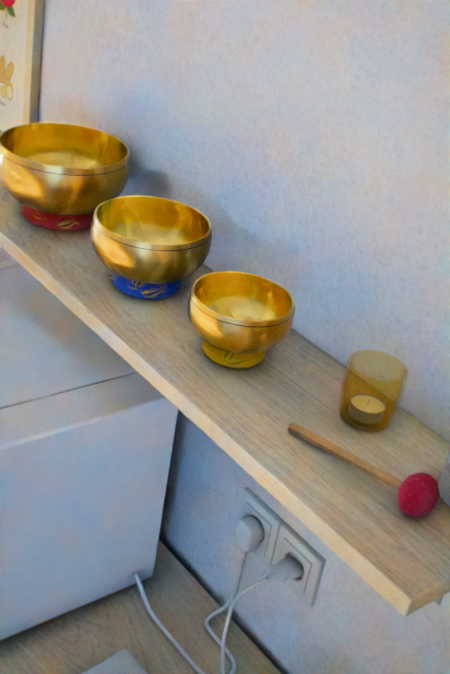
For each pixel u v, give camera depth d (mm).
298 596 1314
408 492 906
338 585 1257
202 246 1193
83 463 1259
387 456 1009
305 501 923
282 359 1149
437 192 998
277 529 1321
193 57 1275
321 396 1091
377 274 1089
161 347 1131
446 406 1047
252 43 1178
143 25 1350
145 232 1297
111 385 1307
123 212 1278
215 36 1231
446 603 1108
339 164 1102
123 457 1302
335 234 1130
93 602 1435
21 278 1532
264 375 1112
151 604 1449
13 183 1307
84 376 1316
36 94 1618
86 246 1336
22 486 1210
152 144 1391
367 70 1040
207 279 1137
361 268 1107
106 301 1208
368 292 1106
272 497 1333
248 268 1273
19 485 1206
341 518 909
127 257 1163
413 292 1052
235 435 1000
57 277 1243
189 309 1090
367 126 1056
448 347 1028
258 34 1166
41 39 1575
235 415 1032
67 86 1548
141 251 1156
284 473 956
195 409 1036
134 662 1322
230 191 1270
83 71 1501
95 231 1187
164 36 1316
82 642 1367
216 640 1401
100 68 1460
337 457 979
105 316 1174
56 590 1351
